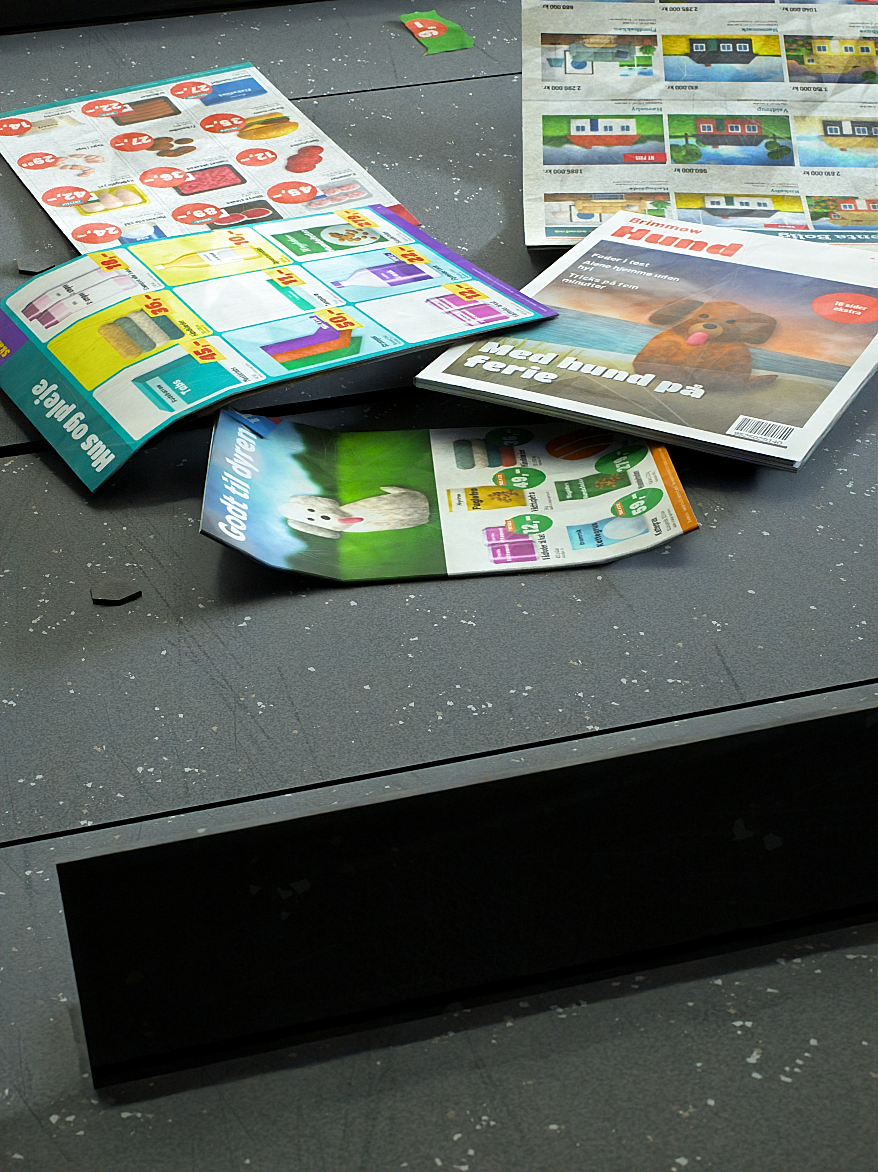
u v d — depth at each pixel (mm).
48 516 1007
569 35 1410
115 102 1425
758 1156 447
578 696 807
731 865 553
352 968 533
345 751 779
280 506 969
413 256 1186
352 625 877
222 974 524
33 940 634
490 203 1307
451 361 1062
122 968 518
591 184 1318
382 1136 477
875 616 854
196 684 836
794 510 958
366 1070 513
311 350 1065
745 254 1194
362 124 1401
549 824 538
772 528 941
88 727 809
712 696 800
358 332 1084
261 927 525
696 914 554
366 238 1211
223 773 769
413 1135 476
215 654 860
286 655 855
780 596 877
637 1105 477
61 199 1305
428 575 912
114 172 1338
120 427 1030
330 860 526
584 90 1377
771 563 907
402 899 532
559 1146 462
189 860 517
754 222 1278
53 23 1532
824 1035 501
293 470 1008
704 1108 471
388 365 1149
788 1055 493
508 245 1262
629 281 1159
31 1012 577
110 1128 499
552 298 1137
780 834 555
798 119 1357
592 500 971
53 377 1092
